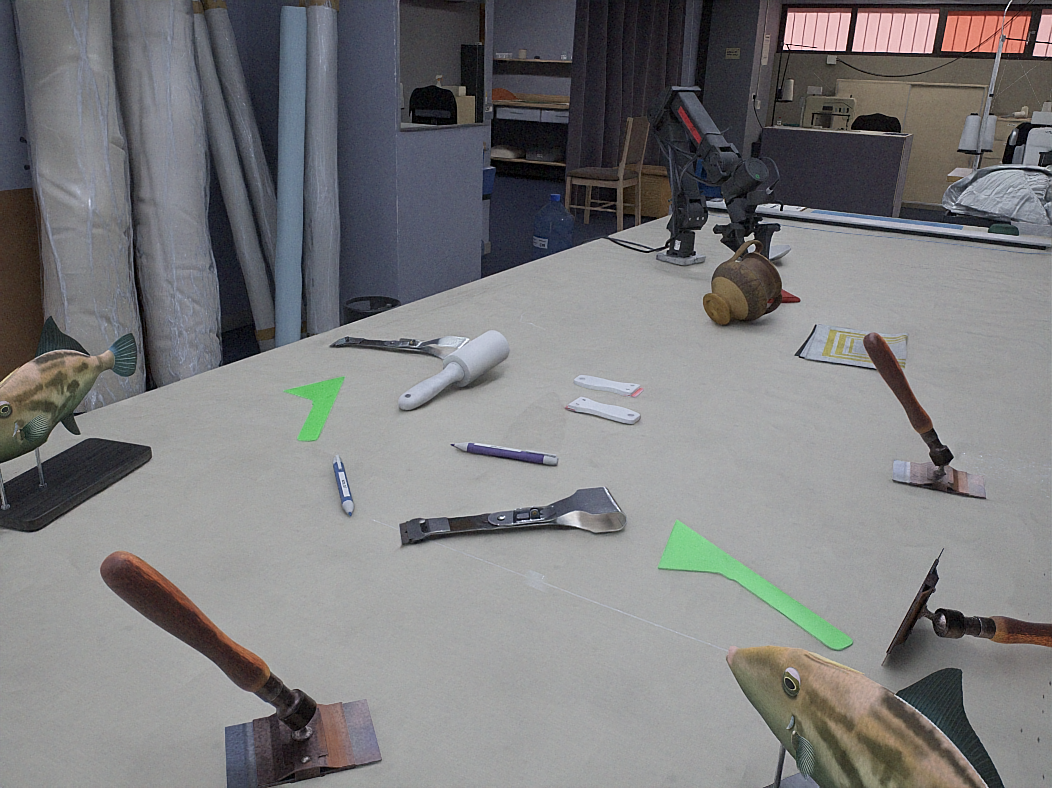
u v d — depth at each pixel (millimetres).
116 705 645
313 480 998
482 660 709
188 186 3414
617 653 724
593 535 904
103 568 524
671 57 8678
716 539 905
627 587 816
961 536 929
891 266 2237
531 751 617
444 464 1050
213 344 3479
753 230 1949
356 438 1112
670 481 1029
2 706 641
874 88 8954
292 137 3601
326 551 856
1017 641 721
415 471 1029
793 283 2013
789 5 9384
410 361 1401
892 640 723
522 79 10313
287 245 3651
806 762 497
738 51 8997
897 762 446
